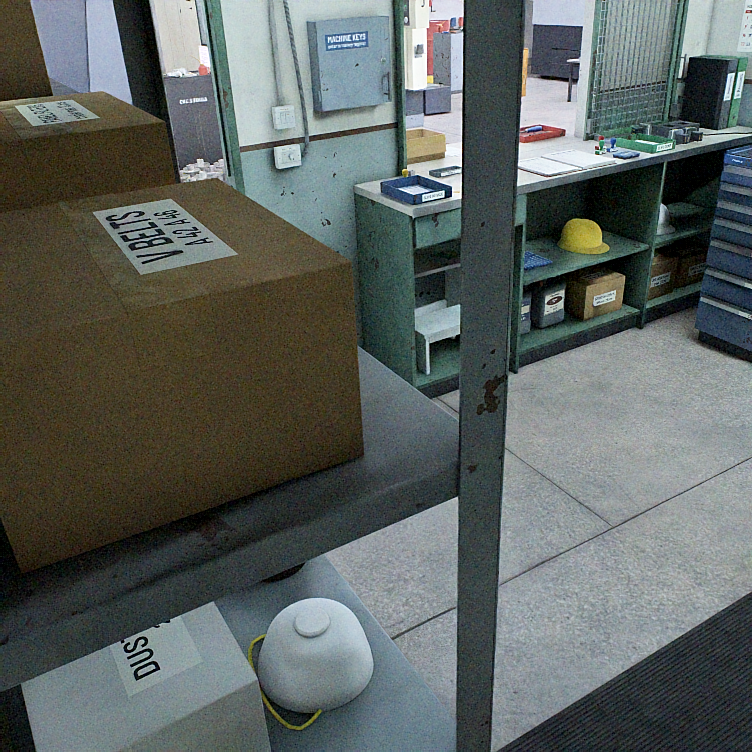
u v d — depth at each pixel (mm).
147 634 617
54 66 7203
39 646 381
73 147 638
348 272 437
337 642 721
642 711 2031
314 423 471
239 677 576
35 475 395
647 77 4020
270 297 419
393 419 541
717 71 3953
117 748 527
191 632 618
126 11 933
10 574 416
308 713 715
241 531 439
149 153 671
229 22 2829
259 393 442
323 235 3406
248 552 428
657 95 4136
